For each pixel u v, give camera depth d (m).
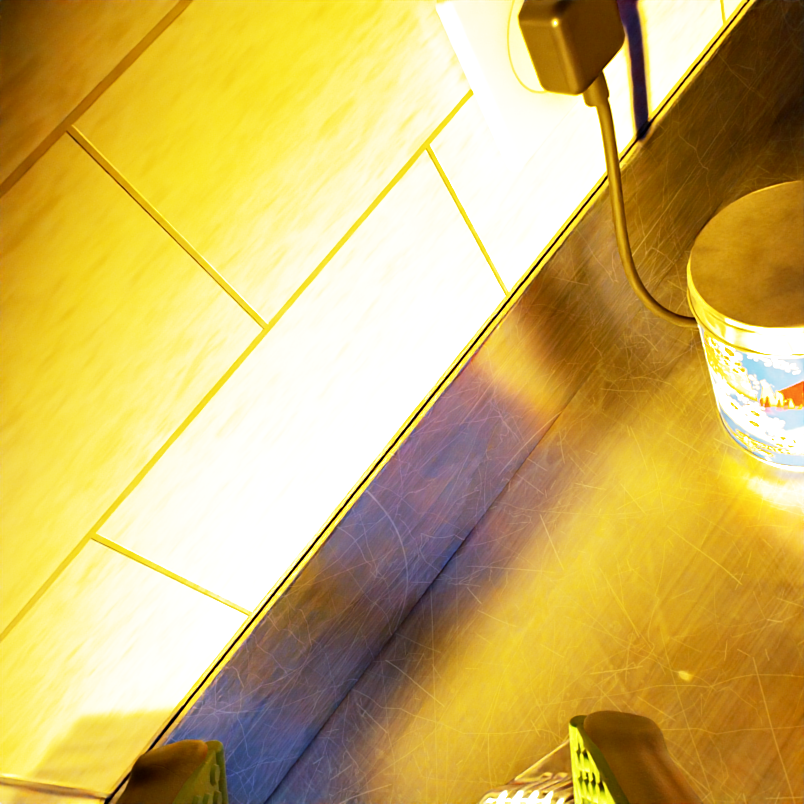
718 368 0.327
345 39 0.253
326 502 0.341
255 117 0.243
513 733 0.354
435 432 0.362
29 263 0.215
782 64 0.443
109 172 0.220
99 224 0.224
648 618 0.353
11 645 0.261
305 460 0.321
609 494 0.395
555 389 0.420
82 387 0.241
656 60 0.372
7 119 0.197
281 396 0.298
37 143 0.204
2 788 0.284
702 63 0.391
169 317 0.251
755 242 0.298
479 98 0.296
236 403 0.284
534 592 0.386
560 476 0.414
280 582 0.342
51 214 0.214
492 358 0.369
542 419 0.423
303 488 0.327
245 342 0.276
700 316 0.305
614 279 0.415
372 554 0.368
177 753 0.111
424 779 0.362
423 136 0.293
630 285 0.429
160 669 0.314
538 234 0.365
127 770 0.325
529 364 0.393
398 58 0.271
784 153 0.460
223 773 0.115
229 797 0.370
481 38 0.278
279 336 0.285
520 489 0.422
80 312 0.231
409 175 0.296
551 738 0.345
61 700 0.286
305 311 0.289
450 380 0.357
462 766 0.357
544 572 0.389
